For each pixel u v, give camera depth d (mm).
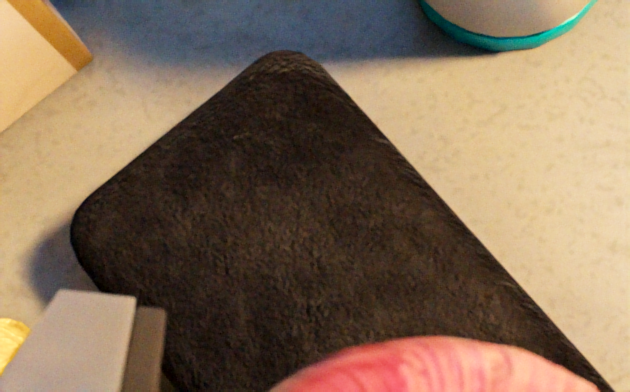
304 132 238
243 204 236
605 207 260
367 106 275
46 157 284
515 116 269
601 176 262
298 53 248
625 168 262
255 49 283
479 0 244
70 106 287
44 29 262
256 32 284
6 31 252
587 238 259
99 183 280
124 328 60
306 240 231
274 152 238
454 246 228
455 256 228
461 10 254
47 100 288
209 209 237
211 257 234
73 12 293
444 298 225
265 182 237
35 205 281
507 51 273
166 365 234
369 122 241
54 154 284
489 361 56
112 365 55
